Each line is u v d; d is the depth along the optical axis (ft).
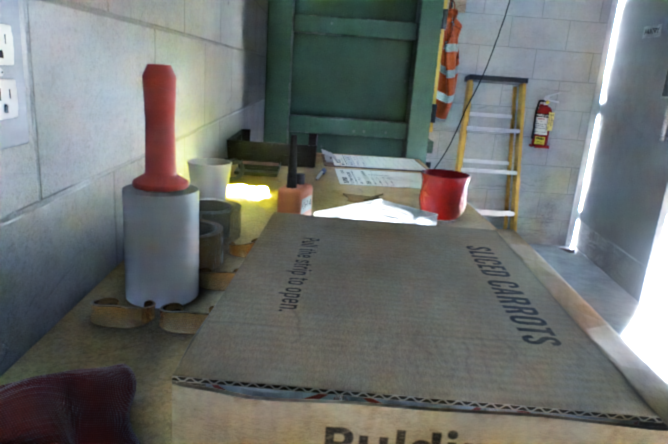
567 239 13.584
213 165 3.152
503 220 13.469
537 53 12.424
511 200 13.336
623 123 11.506
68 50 1.958
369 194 4.108
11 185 1.643
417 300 1.176
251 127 7.534
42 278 1.869
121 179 2.577
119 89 2.481
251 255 1.383
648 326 9.270
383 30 6.416
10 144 1.357
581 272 11.775
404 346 0.971
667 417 0.805
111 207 2.471
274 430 0.817
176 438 0.850
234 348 0.922
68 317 1.859
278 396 0.842
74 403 1.169
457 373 0.894
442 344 0.988
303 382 0.837
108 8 2.298
